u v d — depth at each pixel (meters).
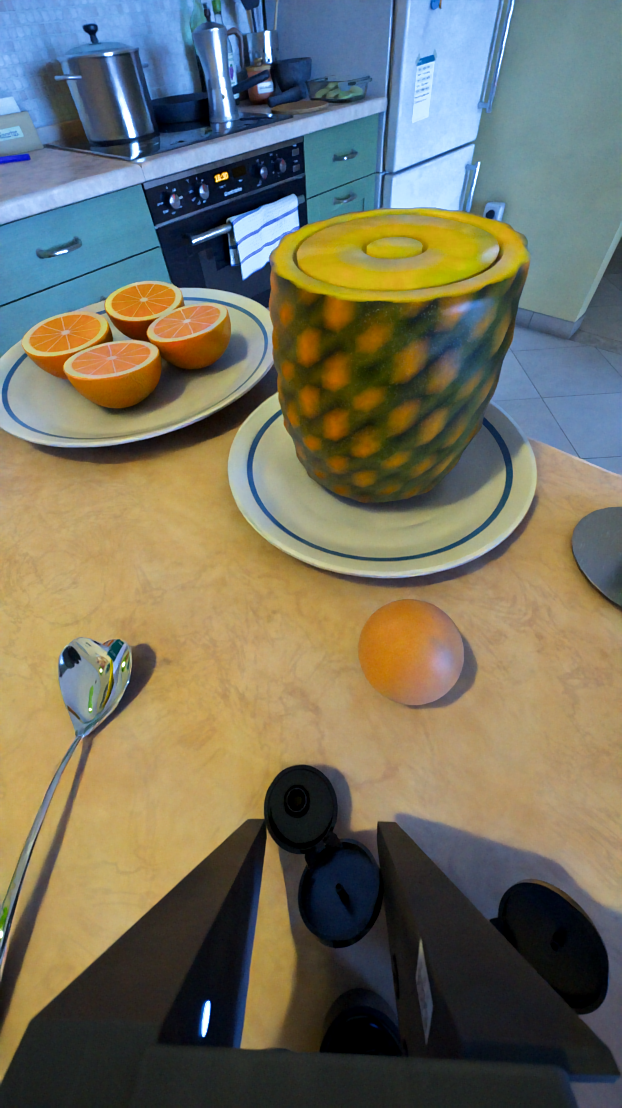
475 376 0.165
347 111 1.276
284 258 0.171
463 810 0.158
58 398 0.347
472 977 0.063
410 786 0.164
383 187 1.557
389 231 0.182
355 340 0.151
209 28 1.087
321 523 0.241
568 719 0.175
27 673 0.206
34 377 0.366
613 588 0.203
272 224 1.248
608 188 1.594
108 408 0.332
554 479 0.260
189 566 0.239
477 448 0.270
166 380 0.352
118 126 1.098
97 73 1.019
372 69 1.341
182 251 1.164
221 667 0.200
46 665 0.208
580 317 1.975
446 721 0.178
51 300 1.002
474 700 0.182
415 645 0.144
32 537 0.262
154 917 0.080
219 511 0.264
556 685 0.184
